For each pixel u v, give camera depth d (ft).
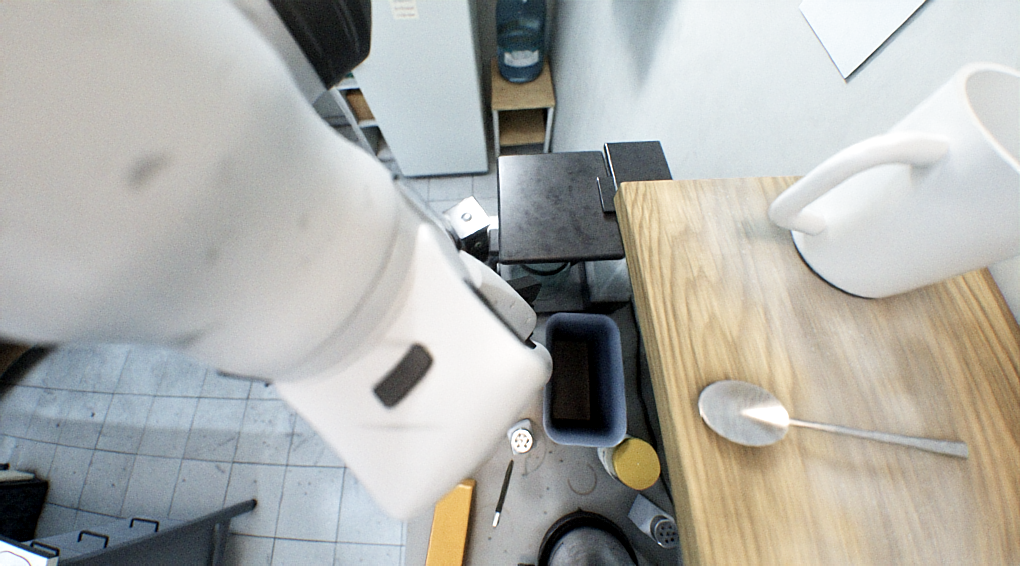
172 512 4.180
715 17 1.313
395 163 6.793
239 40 0.177
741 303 0.528
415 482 0.264
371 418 0.284
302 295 0.232
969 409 0.424
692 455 0.438
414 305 0.307
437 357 0.289
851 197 0.449
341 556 3.913
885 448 0.418
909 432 0.423
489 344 0.287
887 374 0.461
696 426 0.454
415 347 0.290
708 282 0.548
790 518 0.395
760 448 0.435
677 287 0.548
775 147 1.059
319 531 4.046
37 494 4.153
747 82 1.166
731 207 0.611
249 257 0.195
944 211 0.341
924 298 0.507
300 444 4.534
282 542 3.999
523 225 1.323
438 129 5.259
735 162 1.266
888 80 0.690
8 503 3.748
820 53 0.862
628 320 2.145
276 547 3.975
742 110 1.205
